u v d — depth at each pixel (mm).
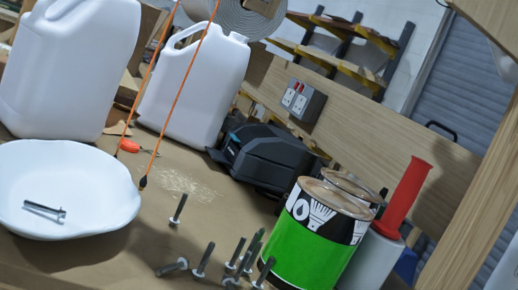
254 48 1659
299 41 6609
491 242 605
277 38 6117
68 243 439
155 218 593
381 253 592
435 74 3890
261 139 904
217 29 933
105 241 479
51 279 375
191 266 516
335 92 1103
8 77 602
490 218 582
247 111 7300
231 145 956
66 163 580
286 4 1428
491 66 3319
